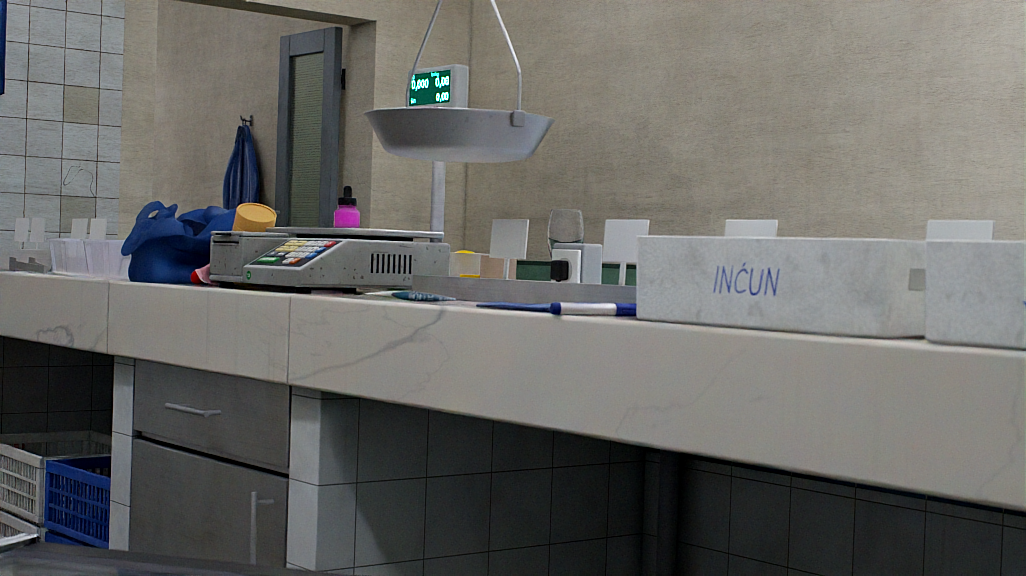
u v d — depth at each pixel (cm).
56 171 615.5
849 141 560.5
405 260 280.5
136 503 319.1
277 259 277.0
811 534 276.8
